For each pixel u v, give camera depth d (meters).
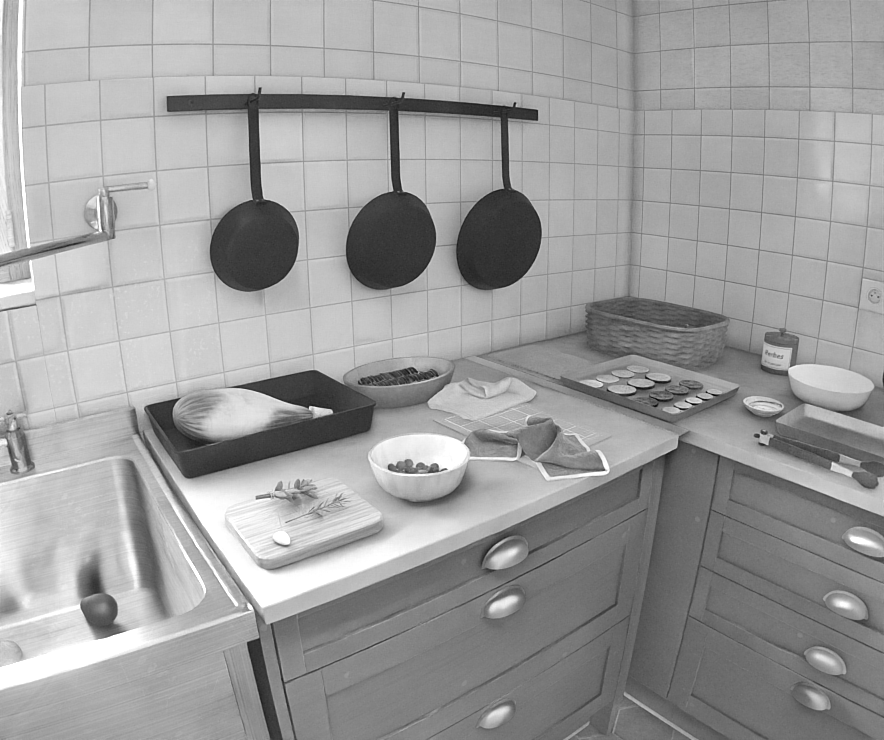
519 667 1.167
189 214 1.219
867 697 0.994
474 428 1.271
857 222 1.436
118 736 0.655
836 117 1.409
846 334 1.528
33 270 1.053
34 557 1.069
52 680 0.586
